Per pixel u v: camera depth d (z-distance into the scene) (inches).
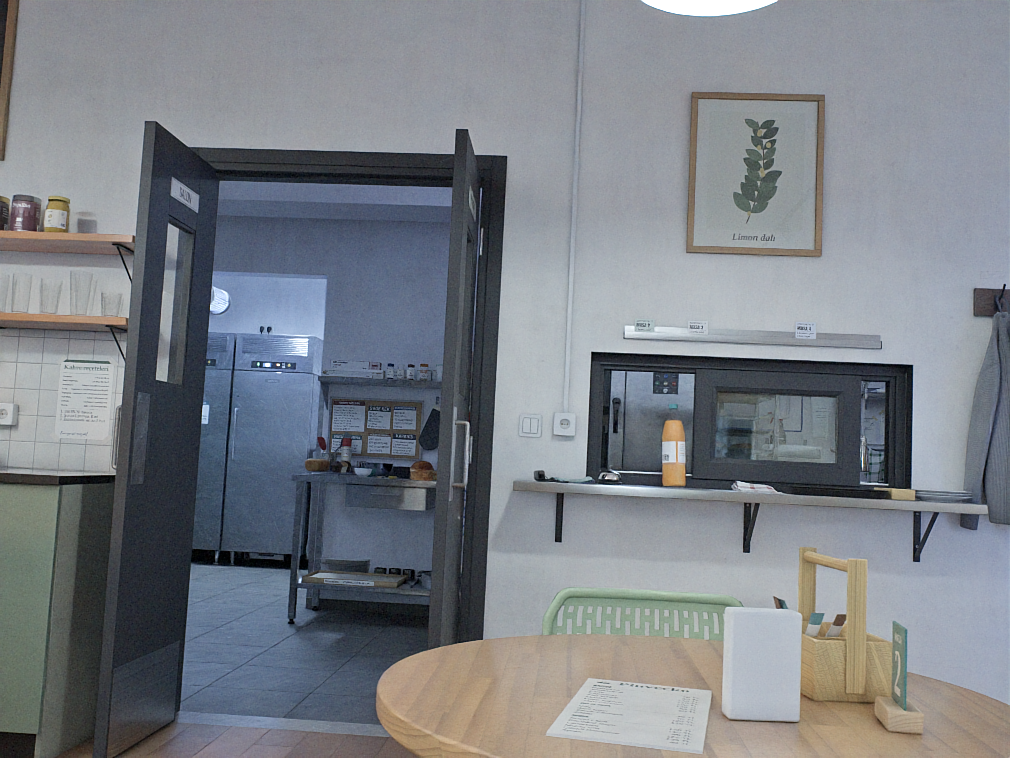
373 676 177.16
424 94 147.36
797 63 143.99
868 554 137.25
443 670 47.68
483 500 141.12
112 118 150.32
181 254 147.34
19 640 120.21
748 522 138.53
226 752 128.61
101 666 121.31
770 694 40.85
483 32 147.59
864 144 142.29
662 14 145.99
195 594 265.23
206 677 170.02
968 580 136.05
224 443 335.47
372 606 249.45
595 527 140.08
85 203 149.42
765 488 135.02
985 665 134.93
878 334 139.80
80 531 127.14
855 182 141.90
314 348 336.81
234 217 261.12
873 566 137.06
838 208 141.74
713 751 36.11
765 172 142.46
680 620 77.73
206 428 336.34
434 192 215.57
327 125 147.94
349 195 216.79
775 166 142.44
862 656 45.21
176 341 146.21
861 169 142.01
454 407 122.40
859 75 143.22
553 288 143.49
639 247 143.17
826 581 137.31
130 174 149.35
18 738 121.94
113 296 147.84
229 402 337.04
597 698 42.98
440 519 120.10
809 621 48.01
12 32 151.59
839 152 142.43
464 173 123.70
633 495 130.20
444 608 121.62
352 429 253.65
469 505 141.47
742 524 138.75
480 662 50.01
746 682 40.84
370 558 250.82
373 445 252.92
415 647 206.20
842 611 136.81
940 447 137.86
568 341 142.05
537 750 35.14
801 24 144.45
